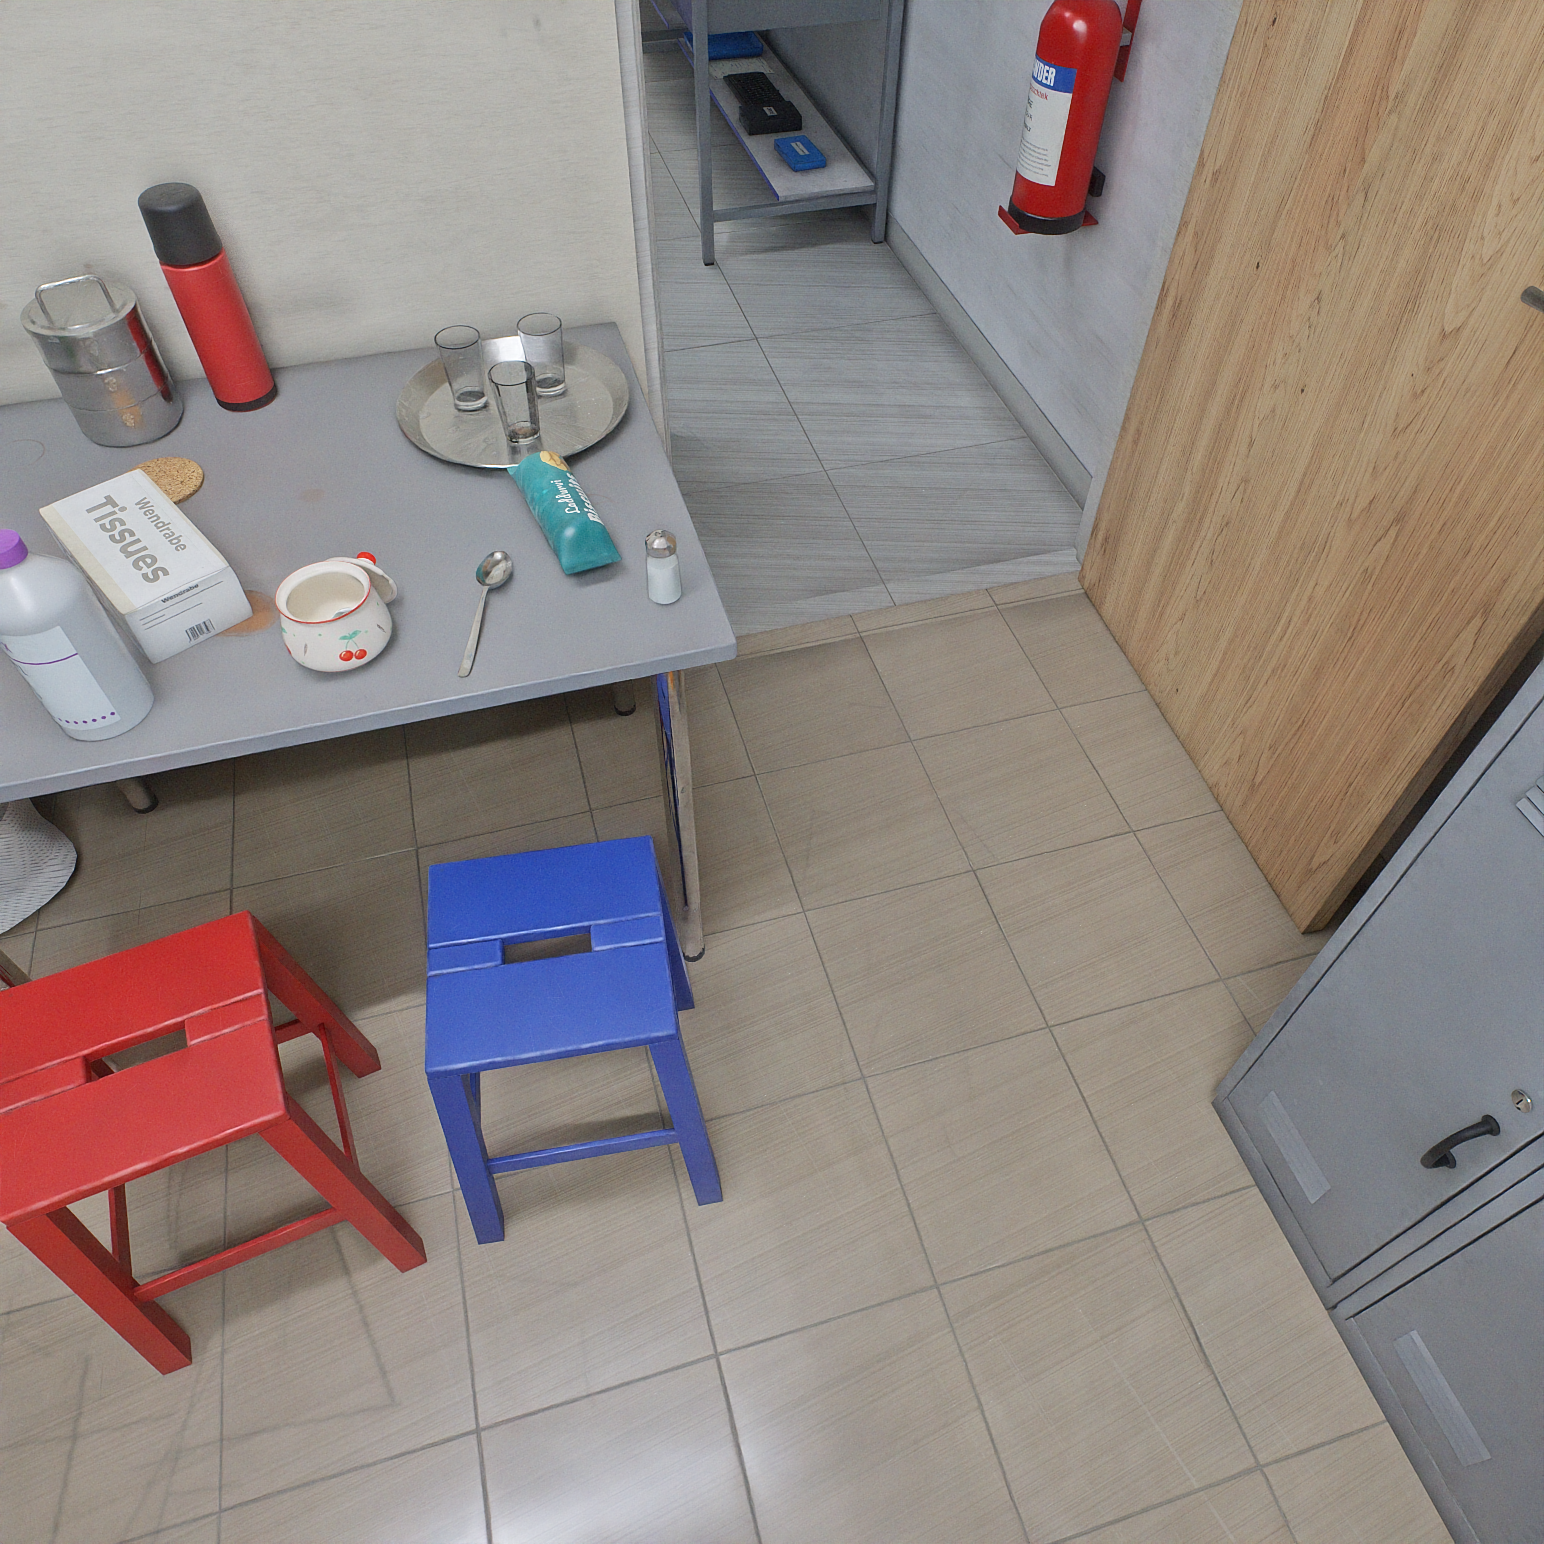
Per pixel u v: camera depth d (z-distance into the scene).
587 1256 1.514
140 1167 1.117
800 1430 1.387
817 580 2.387
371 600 1.150
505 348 1.554
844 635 2.285
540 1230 1.535
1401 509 1.454
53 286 1.307
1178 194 1.846
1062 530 2.504
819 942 1.827
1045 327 2.543
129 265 1.401
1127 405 2.063
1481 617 1.360
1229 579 1.851
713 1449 1.373
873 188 3.244
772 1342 1.450
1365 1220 1.341
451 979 1.251
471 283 1.537
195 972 1.253
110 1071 1.435
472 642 1.199
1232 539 1.823
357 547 1.305
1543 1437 1.131
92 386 1.351
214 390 1.457
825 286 3.181
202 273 1.333
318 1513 1.327
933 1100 1.659
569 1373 1.424
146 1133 1.137
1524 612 1.298
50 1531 1.312
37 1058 1.186
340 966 1.788
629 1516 1.329
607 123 1.433
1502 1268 1.137
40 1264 1.499
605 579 1.275
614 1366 1.430
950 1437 1.385
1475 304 1.287
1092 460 2.466
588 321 1.624
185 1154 1.131
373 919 1.844
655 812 1.990
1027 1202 1.566
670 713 1.343
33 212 1.330
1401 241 1.374
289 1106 1.177
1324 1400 1.415
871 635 2.283
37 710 1.138
